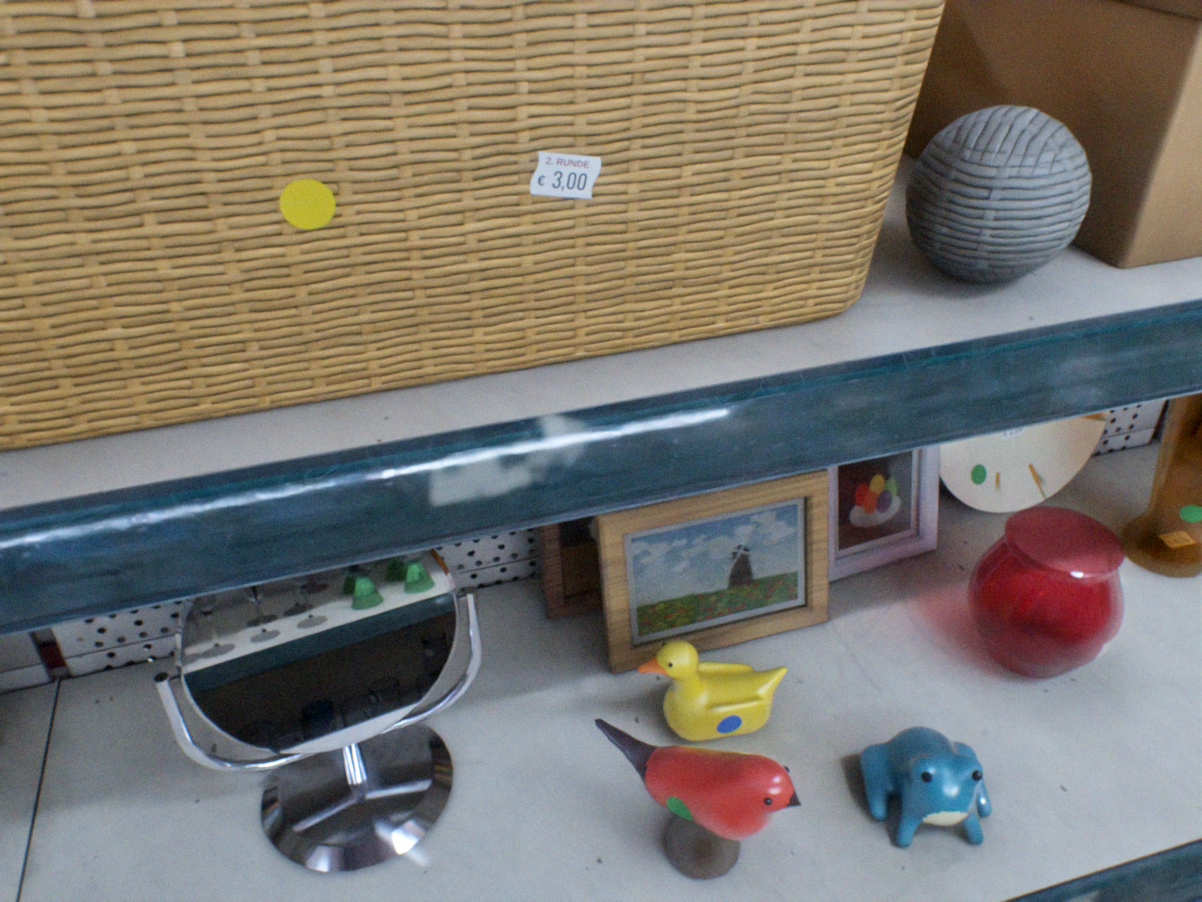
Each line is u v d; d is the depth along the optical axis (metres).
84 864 0.617
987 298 0.466
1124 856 0.616
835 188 0.404
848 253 0.427
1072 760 0.673
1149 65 0.453
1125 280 0.480
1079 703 0.714
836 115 0.384
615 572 0.703
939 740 0.628
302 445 0.370
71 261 0.330
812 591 0.761
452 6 0.317
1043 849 0.619
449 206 0.358
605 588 0.708
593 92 0.348
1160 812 0.641
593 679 0.734
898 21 0.368
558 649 0.759
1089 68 0.486
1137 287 0.474
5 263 0.324
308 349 0.375
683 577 0.730
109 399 0.363
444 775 0.657
